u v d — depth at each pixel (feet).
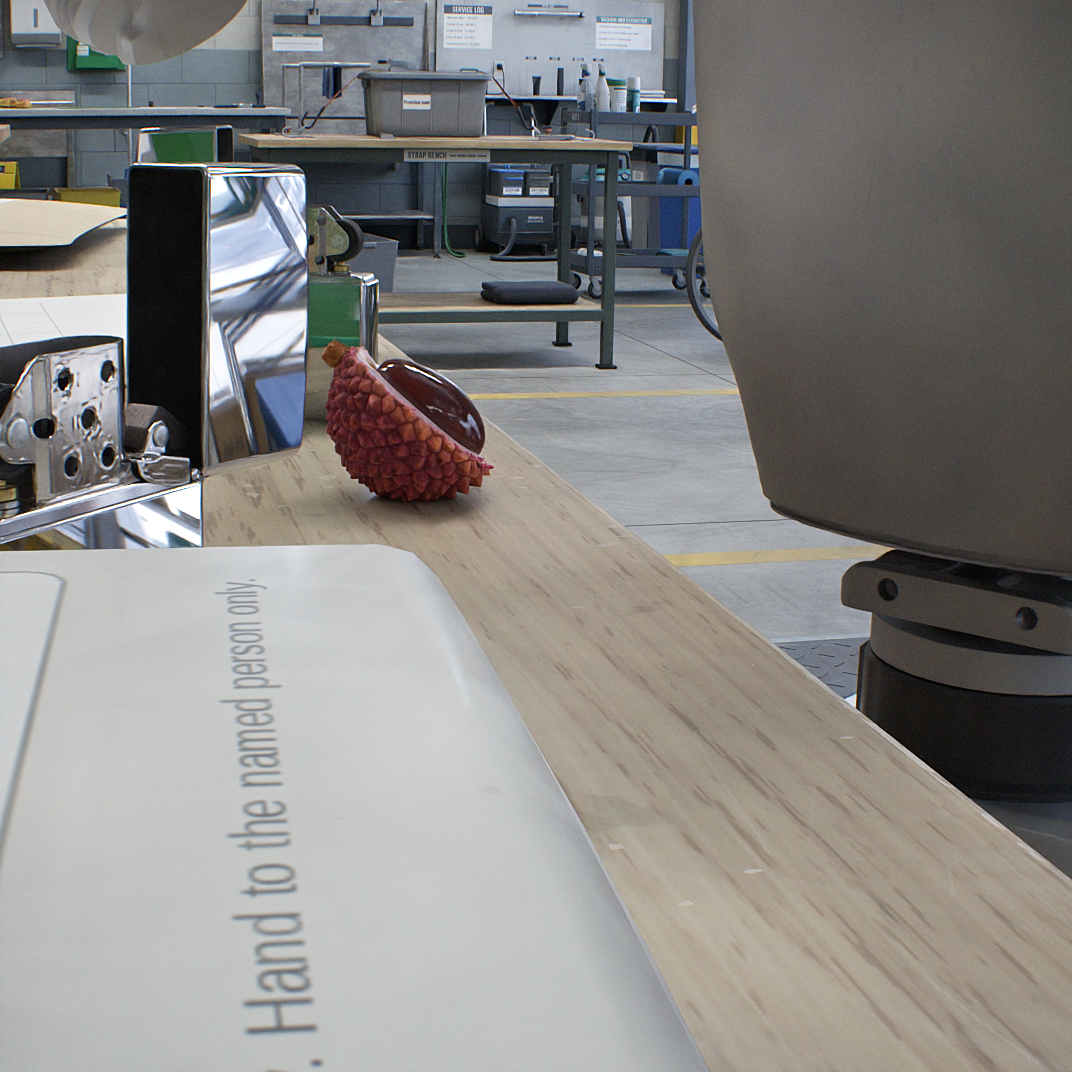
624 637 0.908
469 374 20.601
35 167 34.333
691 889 0.620
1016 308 1.523
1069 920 0.597
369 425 1.149
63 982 0.259
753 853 0.651
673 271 29.983
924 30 1.503
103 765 0.344
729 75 1.680
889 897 0.615
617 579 1.015
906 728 1.759
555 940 0.279
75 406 0.652
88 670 0.399
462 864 0.305
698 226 31.660
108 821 0.317
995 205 1.509
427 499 1.193
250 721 0.371
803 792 0.709
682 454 16.308
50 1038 0.243
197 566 0.489
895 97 1.540
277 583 0.474
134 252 0.718
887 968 0.564
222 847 0.308
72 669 0.400
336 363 1.197
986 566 1.780
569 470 15.517
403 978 0.264
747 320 1.728
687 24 36.153
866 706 1.827
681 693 0.825
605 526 1.138
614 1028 0.254
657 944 0.579
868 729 0.781
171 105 34.691
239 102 35.000
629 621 0.935
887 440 1.640
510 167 35.861
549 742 0.760
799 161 1.629
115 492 0.674
